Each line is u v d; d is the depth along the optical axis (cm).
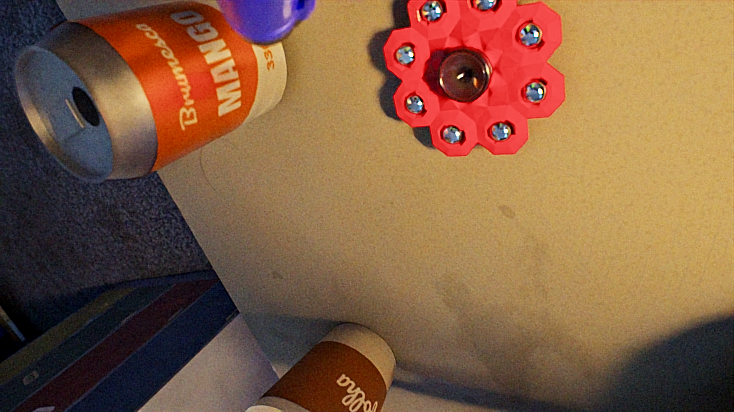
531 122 21.0
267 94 23.7
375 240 29.1
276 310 38.0
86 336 163.5
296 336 38.5
